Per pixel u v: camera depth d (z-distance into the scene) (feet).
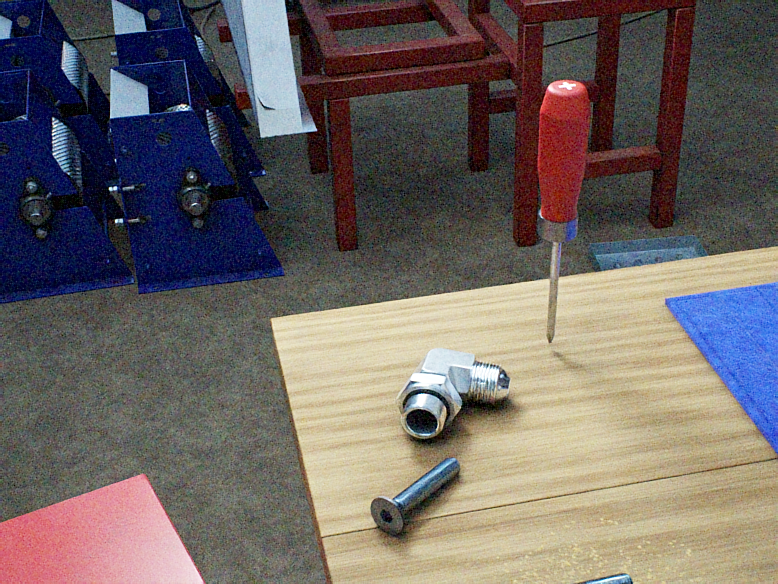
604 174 7.993
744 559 2.159
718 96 10.195
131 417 6.713
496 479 2.360
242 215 7.758
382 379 2.650
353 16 8.594
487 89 8.794
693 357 2.684
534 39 7.373
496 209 8.628
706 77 10.549
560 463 2.395
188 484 6.223
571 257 8.031
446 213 8.600
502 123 9.867
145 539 2.538
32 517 2.606
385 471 2.391
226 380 6.980
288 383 2.648
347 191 7.949
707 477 2.347
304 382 2.649
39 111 7.871
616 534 2.222
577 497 2.310
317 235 8.388
